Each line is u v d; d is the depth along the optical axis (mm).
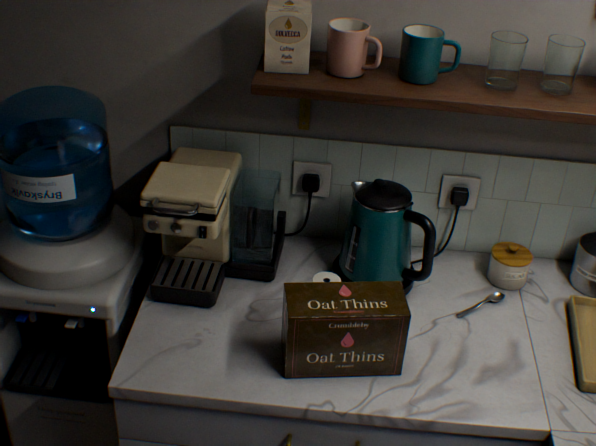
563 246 1768
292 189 1742
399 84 1446
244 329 1530
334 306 1370
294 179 1726
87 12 1574
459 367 1468
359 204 1557
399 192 1575
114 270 1605
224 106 1664
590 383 1408
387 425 1366
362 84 1437
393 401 1385
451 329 1561
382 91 1414
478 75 1508
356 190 1627
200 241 1622
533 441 1380
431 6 1506
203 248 1631
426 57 1415
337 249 1780
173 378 1404
